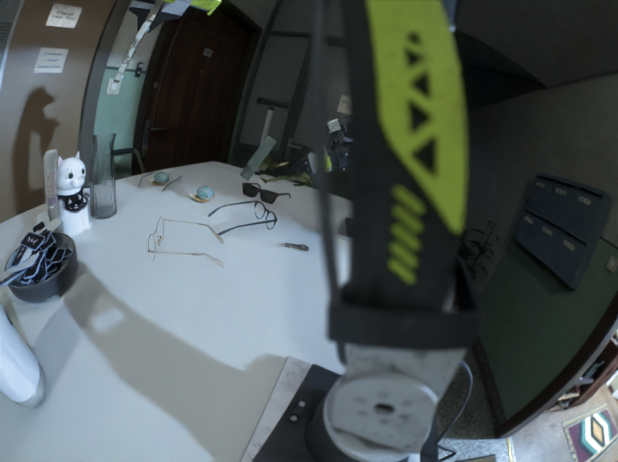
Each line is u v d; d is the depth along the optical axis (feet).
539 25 1.258
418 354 0.273
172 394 0.564
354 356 0.319
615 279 1.071
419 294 0.242
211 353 0.790
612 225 1.299
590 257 1.854
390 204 0.231
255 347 0.890
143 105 2.773
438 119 0.181
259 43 4.899
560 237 2.729
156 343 0.722
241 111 5.844
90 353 0.511
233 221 1.942
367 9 0.168
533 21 1.297
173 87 3.378
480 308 0.230
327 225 0.242
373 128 0.216
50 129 1.300
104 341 0.596
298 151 5.907
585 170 2.104
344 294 0.337
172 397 0.553
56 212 0.793
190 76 3.633
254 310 1.092
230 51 4.285
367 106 0.212
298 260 1.647
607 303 1.151
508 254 5.065
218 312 1.005
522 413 2.065
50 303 0.543
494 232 6.137
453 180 0.192
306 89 5.255
